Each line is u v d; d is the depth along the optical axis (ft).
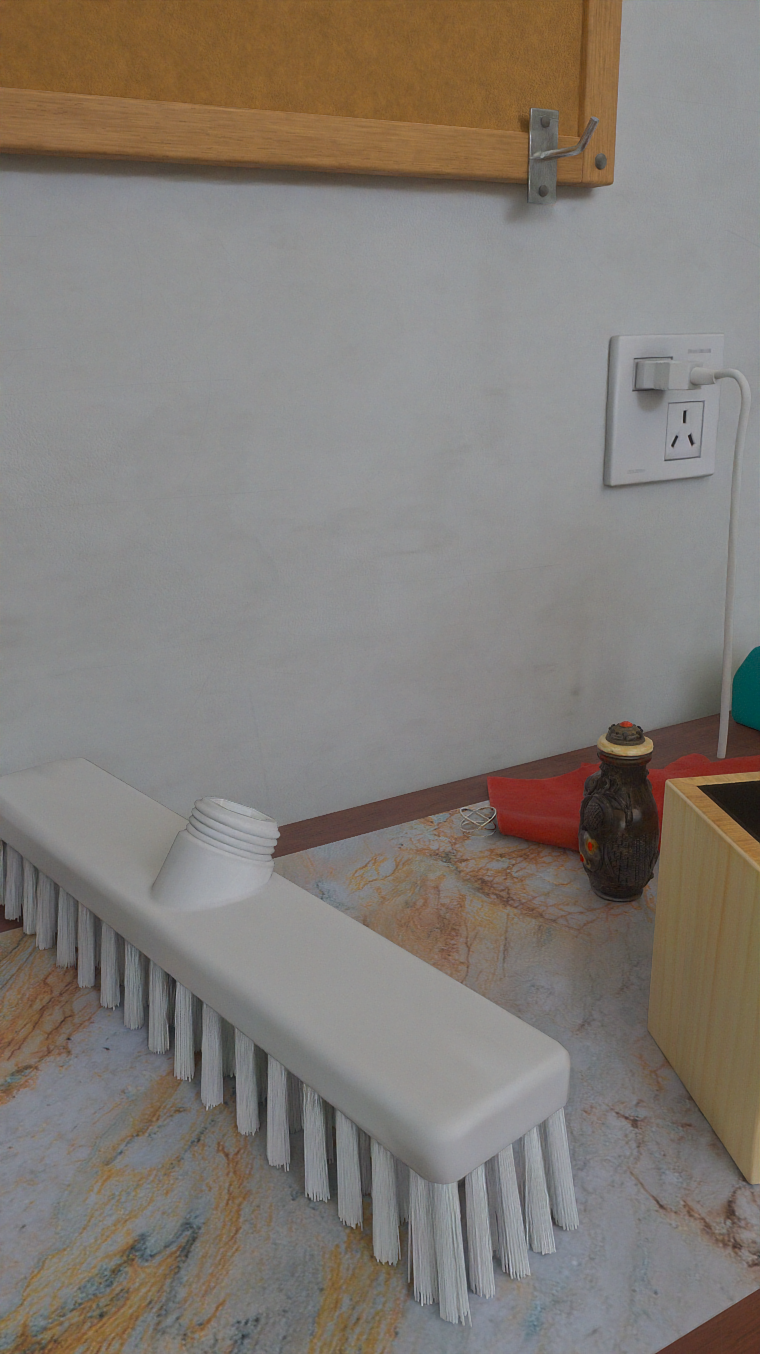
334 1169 1.136
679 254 2.123
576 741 2.324
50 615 1.683
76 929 1.527
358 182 1.753
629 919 1.597
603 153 1.904
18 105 1.428
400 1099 0.949
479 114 1.786
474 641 2.115
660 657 2.387
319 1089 1.031
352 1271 1.014
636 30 1.942
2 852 1.610
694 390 2.195
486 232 1.895
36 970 1.490
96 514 1.679
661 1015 1.297
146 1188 1.114
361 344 1.830
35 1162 1.150
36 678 1.698
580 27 1.839
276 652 1.901
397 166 1.717
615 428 2.118
